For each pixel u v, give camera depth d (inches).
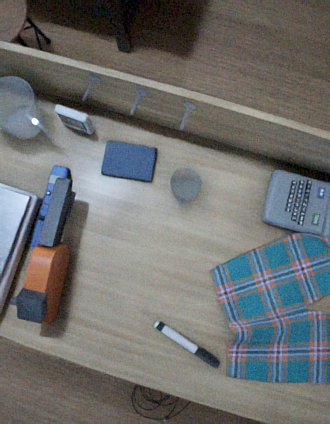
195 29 72.82
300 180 30.53
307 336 29.61
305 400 28.93
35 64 28.30
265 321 29.18
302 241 30.87
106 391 61.52
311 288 30.28
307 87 70.74
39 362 62.28
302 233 30.59
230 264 30.62
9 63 29.39
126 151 31.73
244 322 29.26
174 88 26.61
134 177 31.45
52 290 27.89
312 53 71.99
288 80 70.97
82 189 31.83
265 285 30.33
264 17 73.33
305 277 30.44
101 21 73.16
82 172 32.08
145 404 61.18
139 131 32.70
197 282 30.53
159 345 29.69
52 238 27.01
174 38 72.47
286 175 30.69
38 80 31.04
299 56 71.86
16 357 62.40
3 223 29.27
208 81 70.90
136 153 31.70
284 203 30.30
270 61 71.65
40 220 30.75
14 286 30.45
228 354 29.41
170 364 29.44
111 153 31.71
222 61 71.62
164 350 29.62
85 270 30.69
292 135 27.12
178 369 29.37
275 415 28.75
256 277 30.44
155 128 32.74
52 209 27.48
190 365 29.43
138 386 61.68
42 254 26.77
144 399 61.32
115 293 30.38
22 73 30.57
